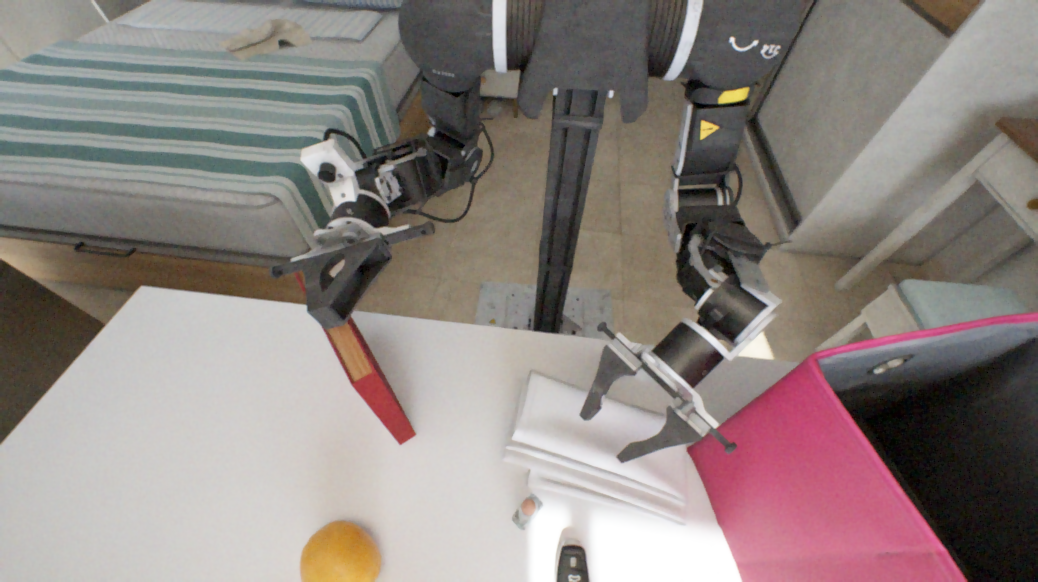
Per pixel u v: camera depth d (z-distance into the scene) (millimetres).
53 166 1198
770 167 2073
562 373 607
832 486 308
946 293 1113
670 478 488
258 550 466
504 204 2002
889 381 427
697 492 509
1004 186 1100
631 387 594
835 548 316
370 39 1794
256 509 492
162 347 627
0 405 942
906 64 1324
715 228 441
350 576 399
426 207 1983
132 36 1788
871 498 277
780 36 389
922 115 1278
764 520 395
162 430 549
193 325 652
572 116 484
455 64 438
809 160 1776
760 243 432
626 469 478
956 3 1175
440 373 605
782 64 2088
